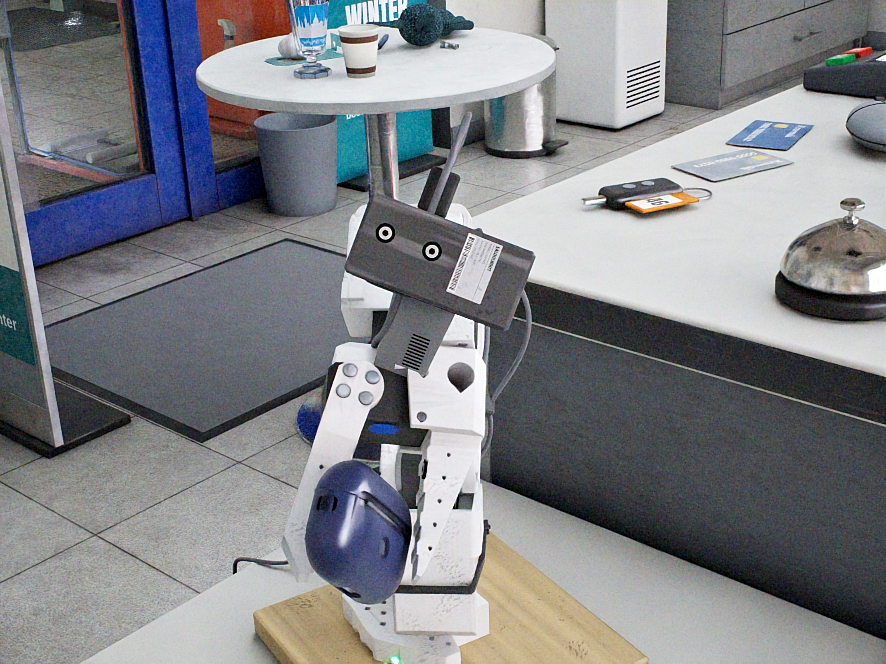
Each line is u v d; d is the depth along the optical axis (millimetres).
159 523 2397
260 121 4027
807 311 811
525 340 726
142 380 2951
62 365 3044
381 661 767
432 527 549
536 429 953
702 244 939
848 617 824
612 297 856
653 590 849
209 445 2665
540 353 926
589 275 893
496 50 2480
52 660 2040
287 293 3403
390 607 789
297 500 542
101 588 2214
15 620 2141
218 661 800
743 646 793
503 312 498
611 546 897
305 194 3961
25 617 2147
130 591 2202
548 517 935
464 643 779
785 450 815
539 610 806
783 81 5337
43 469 2601
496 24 4633
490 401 742
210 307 3335
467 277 497
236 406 2811
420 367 564
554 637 781
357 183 4218
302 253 3678
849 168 1092
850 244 802
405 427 565
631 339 853
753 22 4956
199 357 3054
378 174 2518
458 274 497
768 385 794
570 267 908
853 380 755
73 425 2727
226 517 2406
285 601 826
